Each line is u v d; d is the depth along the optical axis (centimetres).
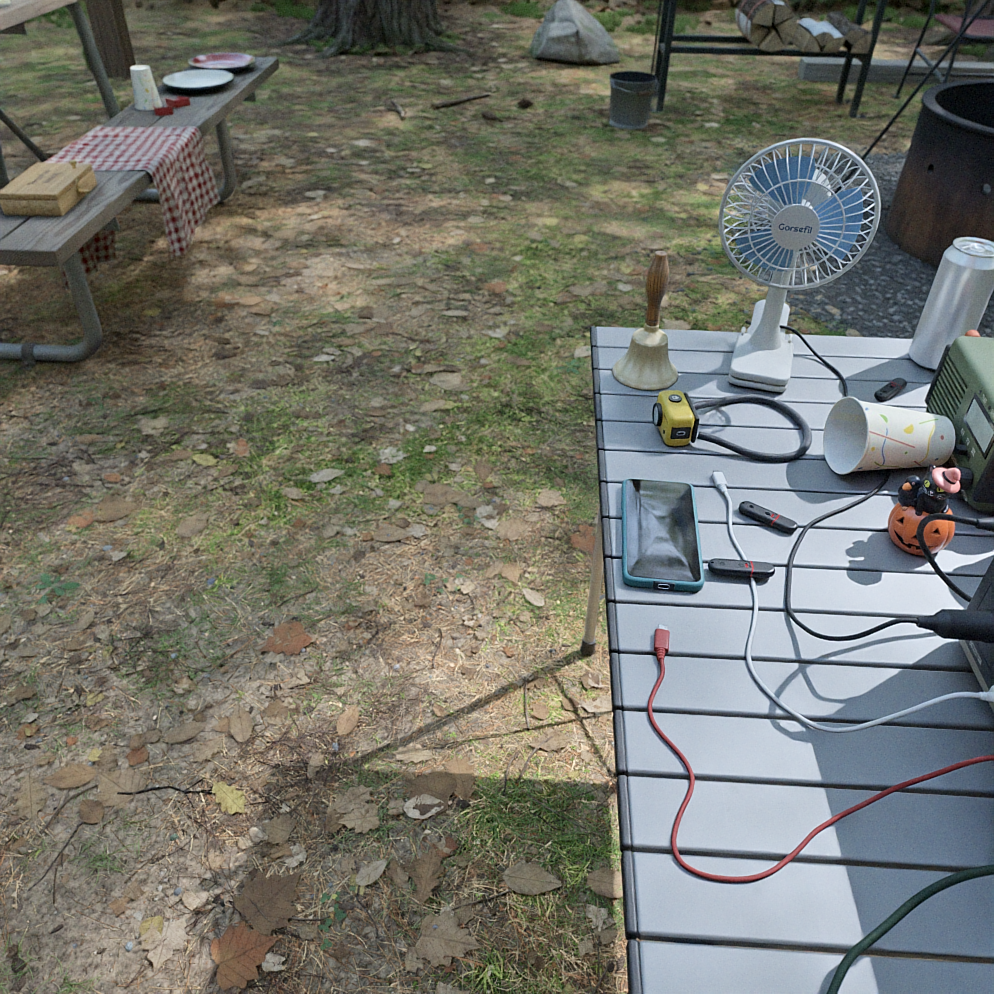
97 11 447.3
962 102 305.1
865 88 471.9
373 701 142.4
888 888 55.9
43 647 150.5
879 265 284.5
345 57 512.7
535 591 162.7
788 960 52.3
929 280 276.1
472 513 181.1
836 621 74.4
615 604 75.9
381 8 518.1
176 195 233.7
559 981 108.6
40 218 191.7
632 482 87.7
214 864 120.1
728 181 347.6
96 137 238.5
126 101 429.8
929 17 421.1
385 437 202.5
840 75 482.2
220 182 338.9
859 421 93.0
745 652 71.5
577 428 206.4
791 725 65.8
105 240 253.9
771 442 95.6
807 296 265.6
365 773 131.9
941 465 93.2
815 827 59.2
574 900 116.7
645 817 59.6
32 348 225.2
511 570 167.3
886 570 79.9
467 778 131.2
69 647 150.5
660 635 72.0
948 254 101.2
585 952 111.4
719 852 57.9
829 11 658.0
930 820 59.7
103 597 160.4
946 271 101.5
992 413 82.7
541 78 479.6
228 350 233.6
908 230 290.8
